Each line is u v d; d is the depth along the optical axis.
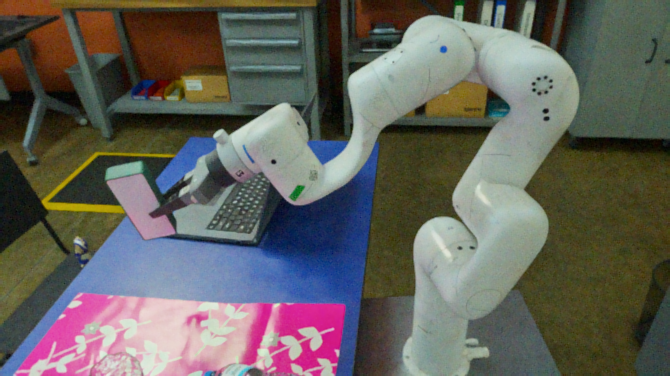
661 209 2.395
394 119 0.662
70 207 2.584
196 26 3.340
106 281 1.010
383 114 0.644
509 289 0.703
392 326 1.009
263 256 1.058
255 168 0.763
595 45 2.509
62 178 2.853
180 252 1.080
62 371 0.826
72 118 3.574
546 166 2.772
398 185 2.661
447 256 0.727
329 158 1.410
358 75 0.648
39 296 1.405
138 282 1.004
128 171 0.742
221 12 2.668
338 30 3.234
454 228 0.767
